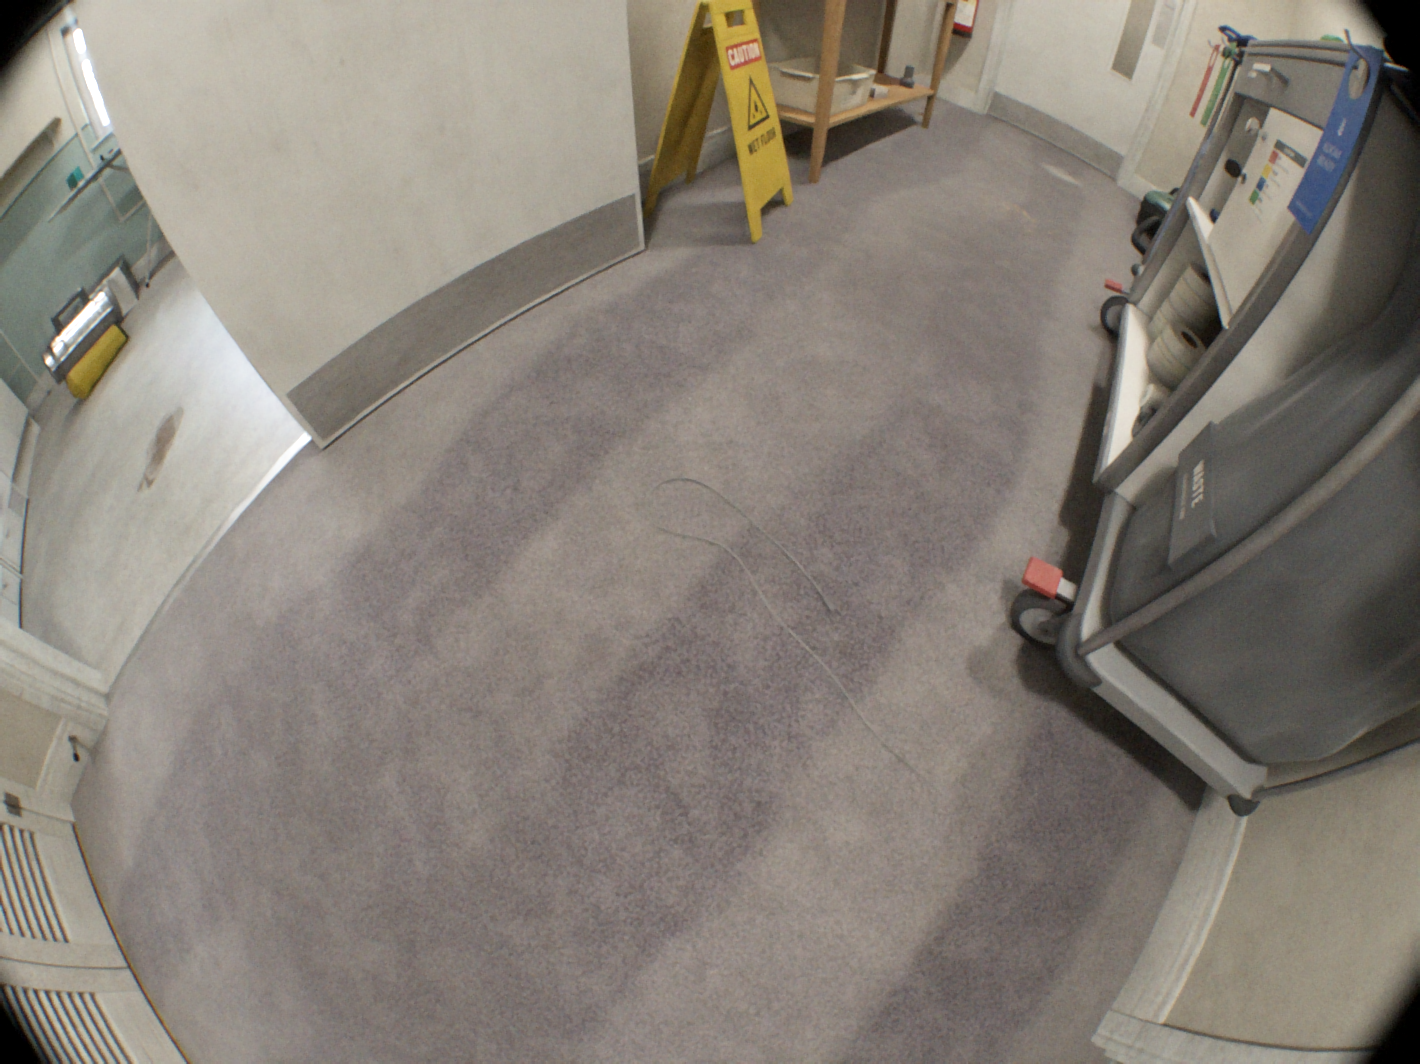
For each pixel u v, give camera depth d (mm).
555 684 678
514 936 514
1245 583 286
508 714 656
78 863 349
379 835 562
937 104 2030
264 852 519
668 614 727
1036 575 604
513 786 611
